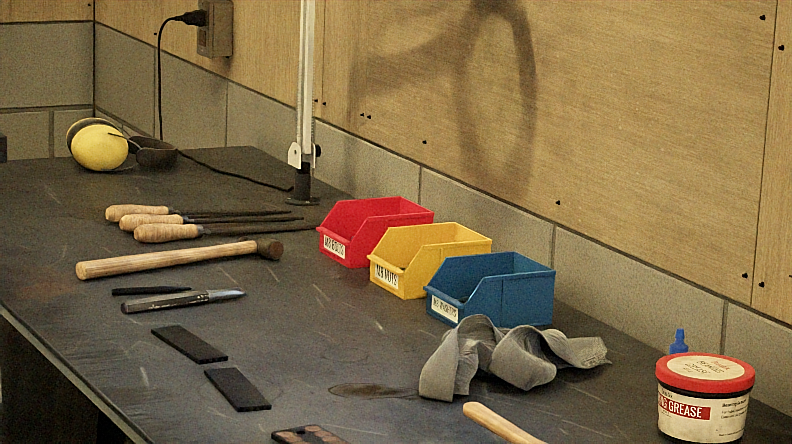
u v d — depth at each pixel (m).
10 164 3.410
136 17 4.193
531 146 2.772
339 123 3.330
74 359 2.372
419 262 2.680
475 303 2.534
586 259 2.665
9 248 2.863
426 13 3.022
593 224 2.642
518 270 2.660
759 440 2.190
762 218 2.312
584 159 2.650
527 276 2.558
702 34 2.391
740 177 2.345
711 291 2.420
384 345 2.477
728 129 2.359
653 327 2.534
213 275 2.765
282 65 3.525
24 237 2.928
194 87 3.921
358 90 3.255
